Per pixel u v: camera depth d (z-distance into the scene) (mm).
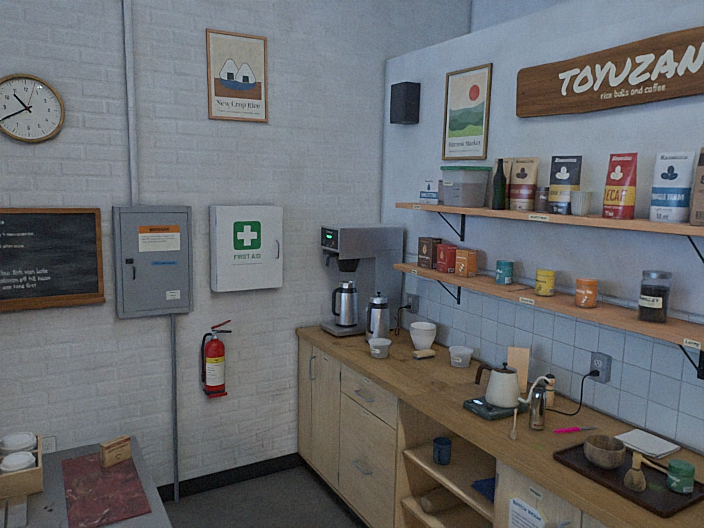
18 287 2628
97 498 1570
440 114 3024
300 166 3266
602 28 2162
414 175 3257
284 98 3159
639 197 2066
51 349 2741
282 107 3161
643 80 2001
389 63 3419
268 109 3121
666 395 2013
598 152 2202
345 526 2946
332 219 3421
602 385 2237
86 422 2869
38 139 2563
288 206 3262
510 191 2443
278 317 3329
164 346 3013
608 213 1983
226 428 3260
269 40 3071
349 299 3252
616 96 2094
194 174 2967
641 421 2102
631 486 1664
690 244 1917
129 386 2951
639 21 2034
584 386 2311
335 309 3520
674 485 1668
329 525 2951
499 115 2649
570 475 1757
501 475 1948
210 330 3129
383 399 2594
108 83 2705
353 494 2899
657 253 2018
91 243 2757
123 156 2782
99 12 2647
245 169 3102
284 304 3337
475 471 2367
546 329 2465
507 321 2666
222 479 3286
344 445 2958
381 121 3499
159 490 3105
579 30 2251
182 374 3084
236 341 3216
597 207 2219
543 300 2204
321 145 3315
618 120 2123
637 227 1831
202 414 3175
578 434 2045
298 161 3255
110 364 2888
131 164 2768
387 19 3421
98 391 2877
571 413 2230
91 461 1770
